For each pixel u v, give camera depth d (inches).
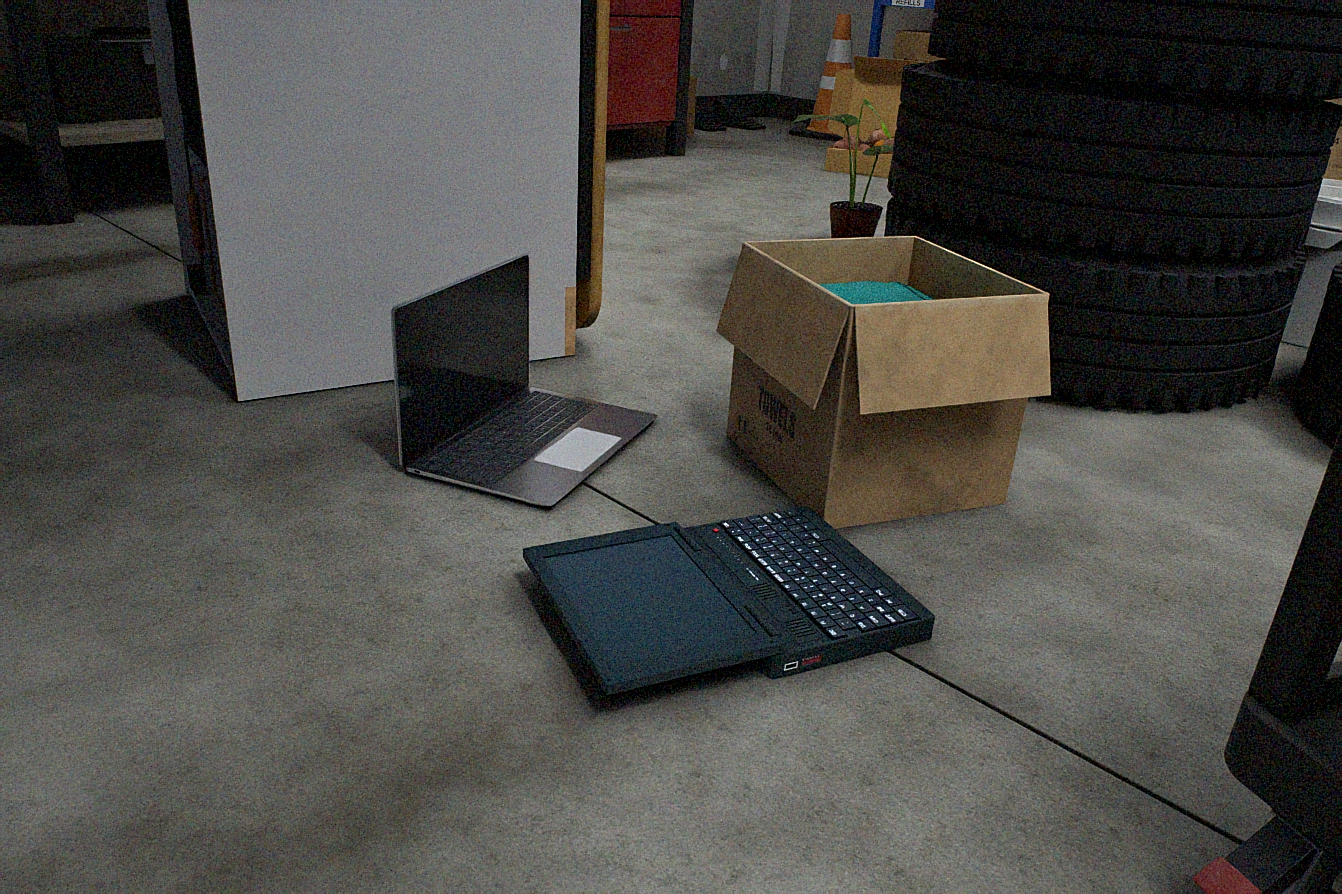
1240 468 53.45
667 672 33.00
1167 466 53.18
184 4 53.40
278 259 52.28
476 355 51.45
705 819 29.14
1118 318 57.40
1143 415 59.61
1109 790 31.02
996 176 58.32
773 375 45.39
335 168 51.95
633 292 76.81
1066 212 56.67
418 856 27.34
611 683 32.25
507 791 29.71
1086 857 28.52
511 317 53.87
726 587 37.70
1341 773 22.68
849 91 137.37
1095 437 56.20
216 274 70.56
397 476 47.47
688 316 72.13
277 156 50.33
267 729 31.50
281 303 53.22
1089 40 53.23
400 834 28.00
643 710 33.34
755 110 179.66
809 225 101.41
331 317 54.84
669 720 32.96
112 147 109.96
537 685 34.21
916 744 32.52
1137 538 45.82
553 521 44.41
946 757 32.03
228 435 50.49
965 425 45.36
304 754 30.60
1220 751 32.89
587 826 28.66
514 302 53.82
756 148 146.14
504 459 48.72
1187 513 48.35
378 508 44.61
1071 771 31.71
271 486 45.91
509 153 56.27
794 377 43.80
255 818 28.20
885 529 45.36
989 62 57.79
